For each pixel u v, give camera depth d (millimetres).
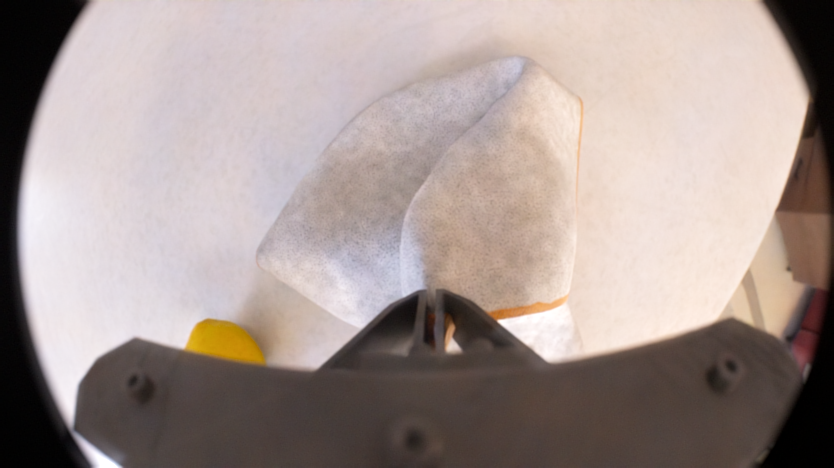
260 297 166
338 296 138
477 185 114
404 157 142
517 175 115
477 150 117
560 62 153
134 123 157
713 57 147
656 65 151
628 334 166
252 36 152
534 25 151
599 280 163
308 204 136
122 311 170
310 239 131
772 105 148
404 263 111
